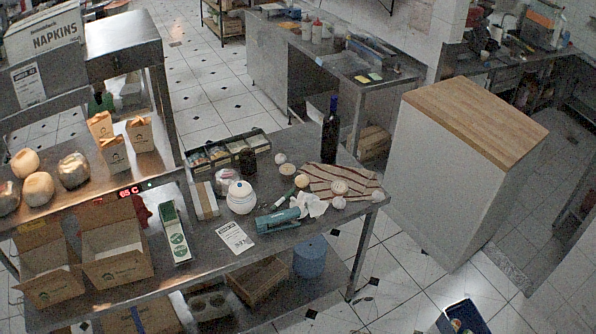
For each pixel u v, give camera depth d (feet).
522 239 7.627
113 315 4.644
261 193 4.440
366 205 4.366
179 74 13.375
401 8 7.422
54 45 2.236
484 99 6.604
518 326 5.799
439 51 6.912
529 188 9.111
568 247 5.148
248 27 11.050
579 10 11.644
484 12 8.240
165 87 2.739
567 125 12.349
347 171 4.804
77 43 2.039
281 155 4.810
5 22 11.237
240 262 3.663
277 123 10.882
